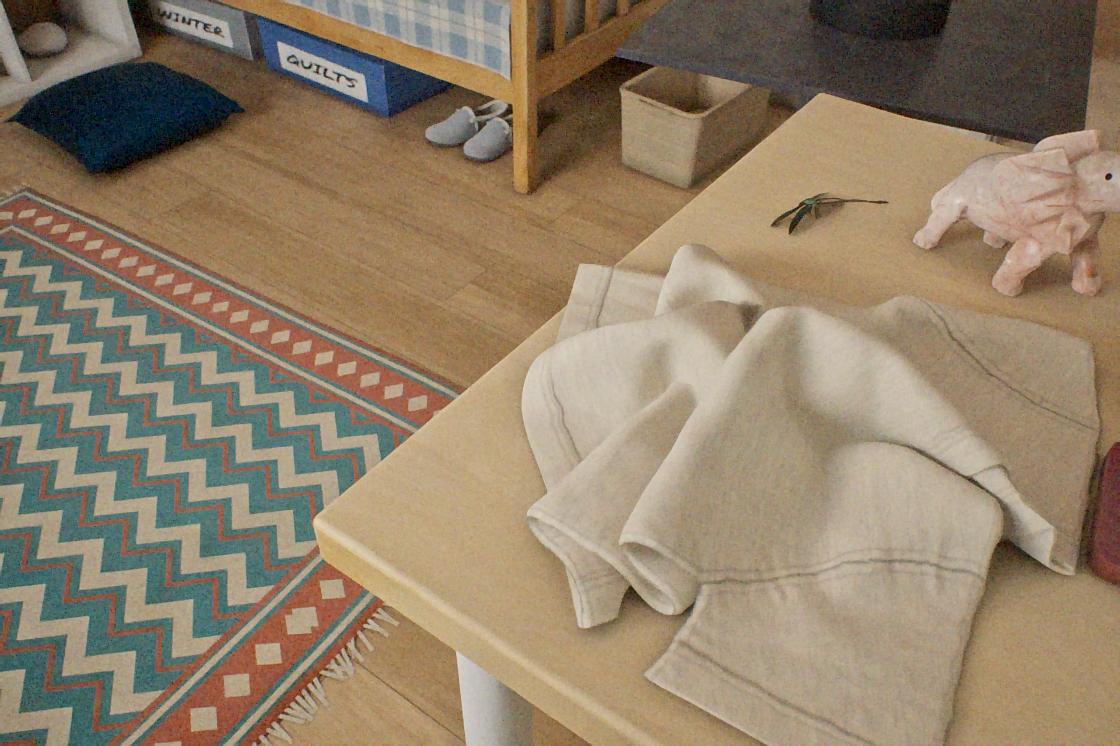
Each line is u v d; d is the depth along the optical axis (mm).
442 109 2785
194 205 2350
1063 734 428
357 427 1758
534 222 2326
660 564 473
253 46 2993
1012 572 496
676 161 2429
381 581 500
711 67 1040
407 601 494
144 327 1970
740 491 498
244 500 1617
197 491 1630
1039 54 1086
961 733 427
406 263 2180
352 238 2254
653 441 524
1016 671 452
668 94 2616
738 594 473
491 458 550
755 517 498
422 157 2562
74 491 1625
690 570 467
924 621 466
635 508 479
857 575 477
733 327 559
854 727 423
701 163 2453
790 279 694
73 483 1638
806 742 417
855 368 519
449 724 1326
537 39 2261
